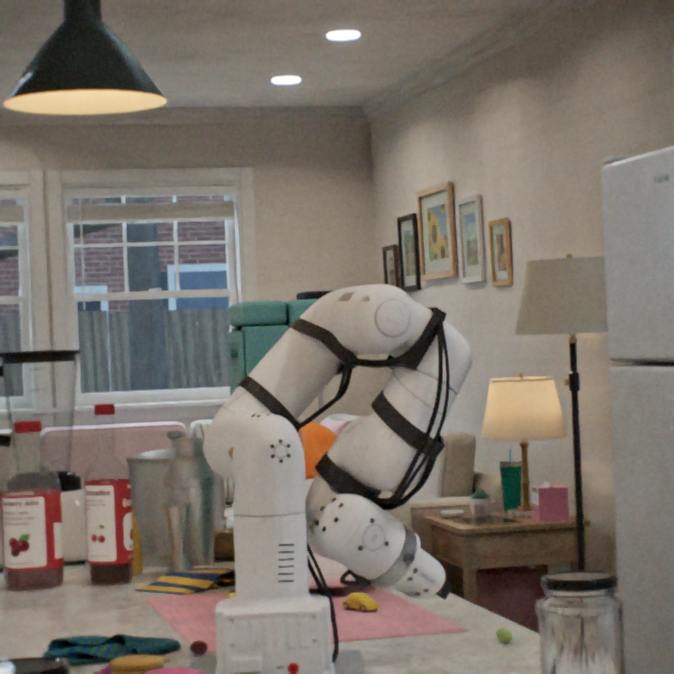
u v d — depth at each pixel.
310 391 2.048
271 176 9.732
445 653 2.032
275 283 9.728
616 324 4.278
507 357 7.645
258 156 9.716
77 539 3.003
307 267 9.771
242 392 2.020
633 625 4.245
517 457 7.564
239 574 1.901
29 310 9.553
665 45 5.889
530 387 6.525
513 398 6.524
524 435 6.488
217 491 3.108
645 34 6.049
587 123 6.612
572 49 6.736
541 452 7.259
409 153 9.077
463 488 7.117
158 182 9.588
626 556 4.272
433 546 6.733
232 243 9.801
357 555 1.928
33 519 2.717
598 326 5.888
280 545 1.883
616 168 4.240
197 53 7.811
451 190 8.320
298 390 2.038
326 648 1.867
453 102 8.285
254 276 9.686
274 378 2.028
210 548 2.895
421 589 1.981
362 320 1.939
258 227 9.711
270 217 9.727
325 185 9.801
